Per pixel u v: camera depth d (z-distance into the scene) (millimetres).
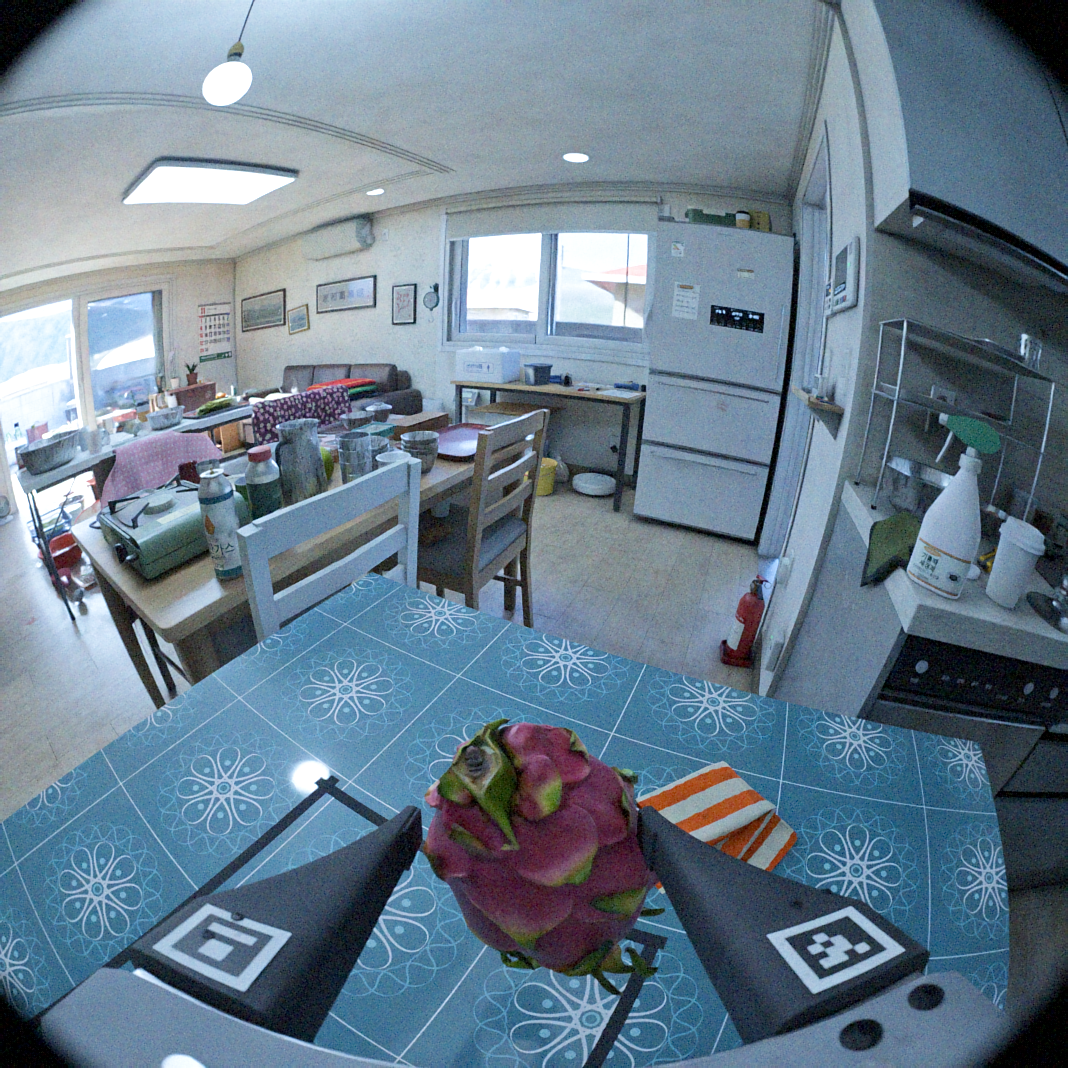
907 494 712
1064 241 277
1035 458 680
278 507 796
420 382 4018
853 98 569
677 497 2721
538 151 2176
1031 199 288
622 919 105
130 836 267
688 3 637
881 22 252
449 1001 213
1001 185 320
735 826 334
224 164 1653
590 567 2366
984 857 232
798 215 1969
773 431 2329
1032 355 513
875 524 701
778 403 2260
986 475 780
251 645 953
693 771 428
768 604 1708
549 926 100
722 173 2123
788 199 2221
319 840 332
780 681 1227
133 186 1425
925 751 397
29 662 1196
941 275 672
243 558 621
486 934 113
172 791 334
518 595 2105
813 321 1952
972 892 203
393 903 288
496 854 102
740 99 1187
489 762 104
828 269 1170
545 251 3136
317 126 1537
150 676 1118
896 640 519
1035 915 353
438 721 488
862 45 397
